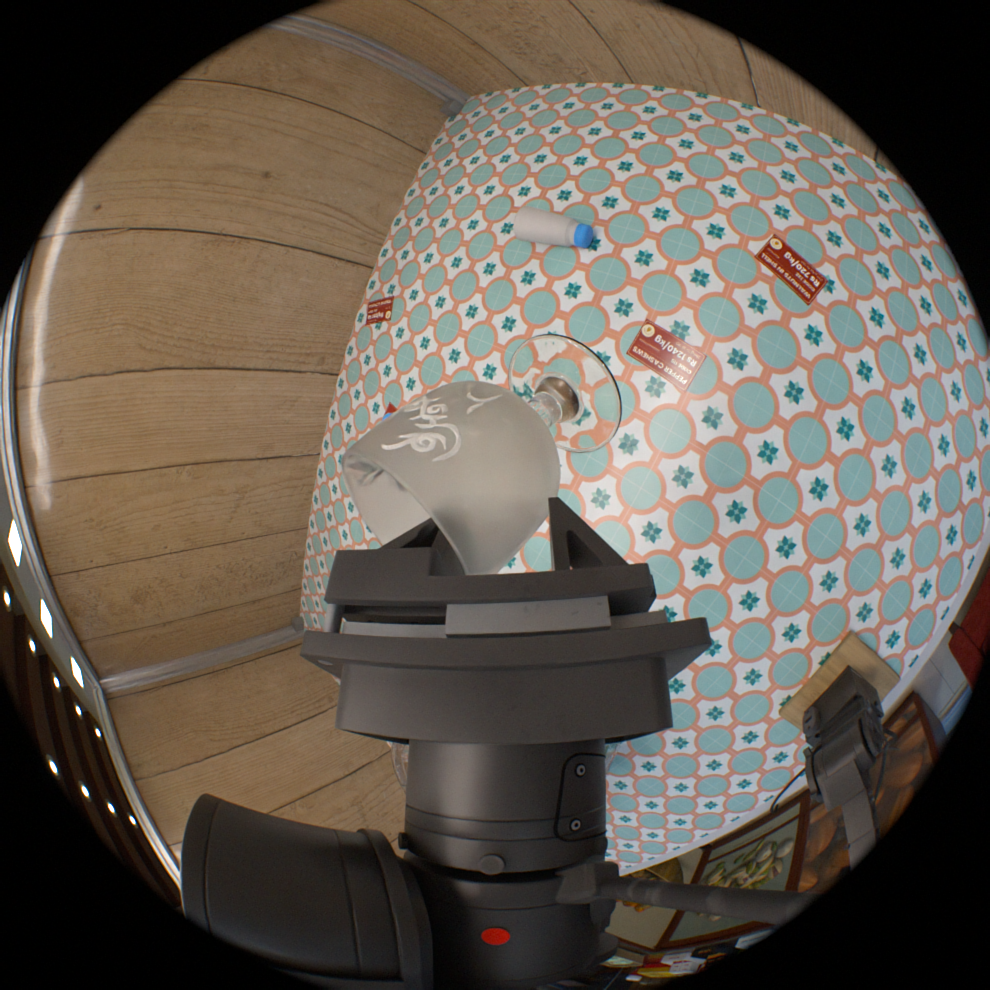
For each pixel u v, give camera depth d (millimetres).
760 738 362
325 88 330
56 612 364
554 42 244
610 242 434
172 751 558
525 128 462
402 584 95
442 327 637
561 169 447
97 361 355
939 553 188
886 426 245
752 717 375
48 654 775
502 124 487
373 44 266
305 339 729
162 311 431
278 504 910
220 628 914
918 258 127
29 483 276
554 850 54
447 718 75
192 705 730
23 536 261
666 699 71
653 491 458
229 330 575
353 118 433
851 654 276
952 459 166
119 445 475
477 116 515
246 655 1004
